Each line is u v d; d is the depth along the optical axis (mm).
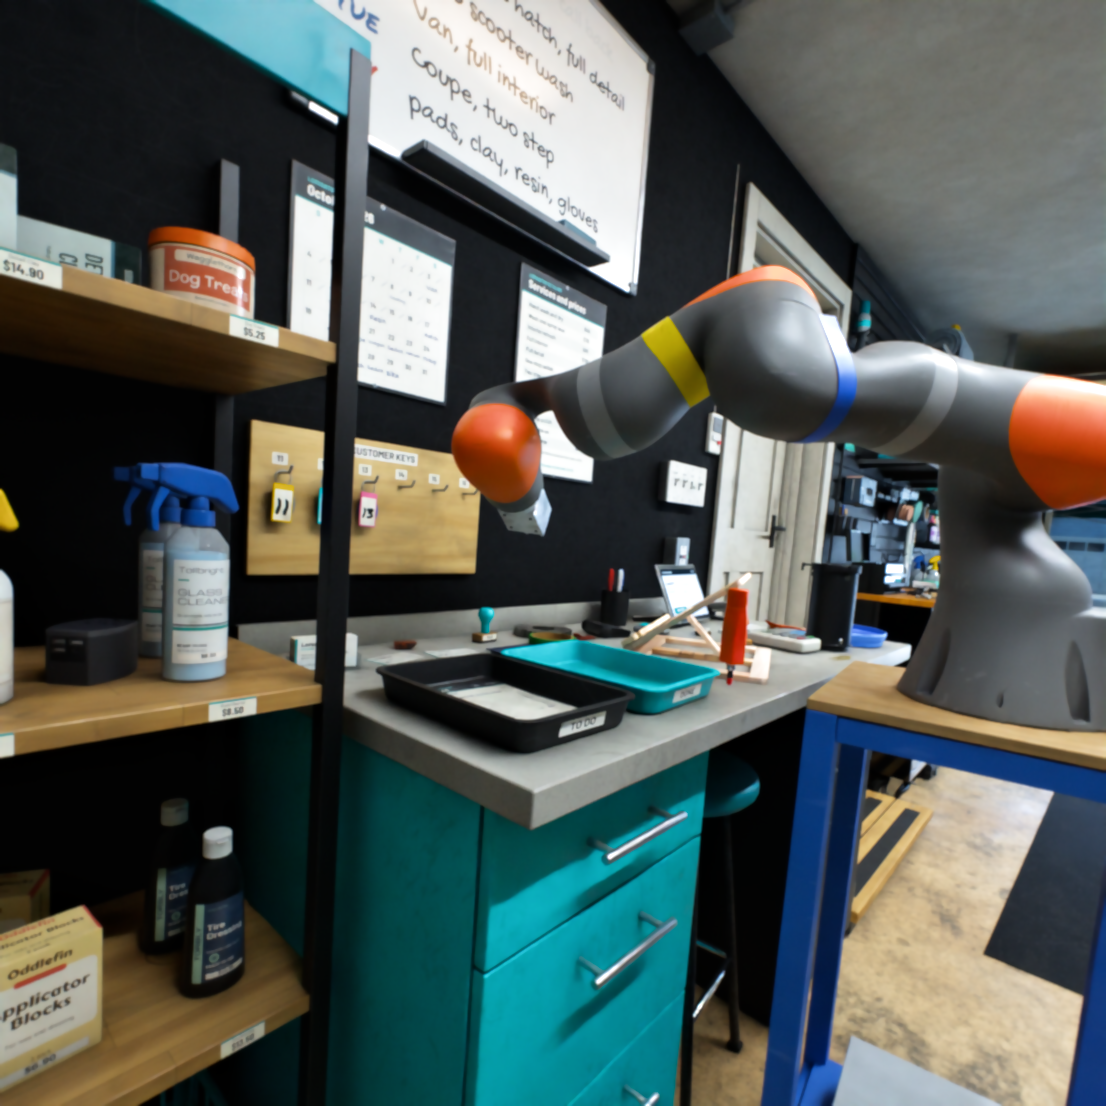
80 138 759
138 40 790
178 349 648
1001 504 840
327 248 994
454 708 686
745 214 1963
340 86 629
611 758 638
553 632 1298
